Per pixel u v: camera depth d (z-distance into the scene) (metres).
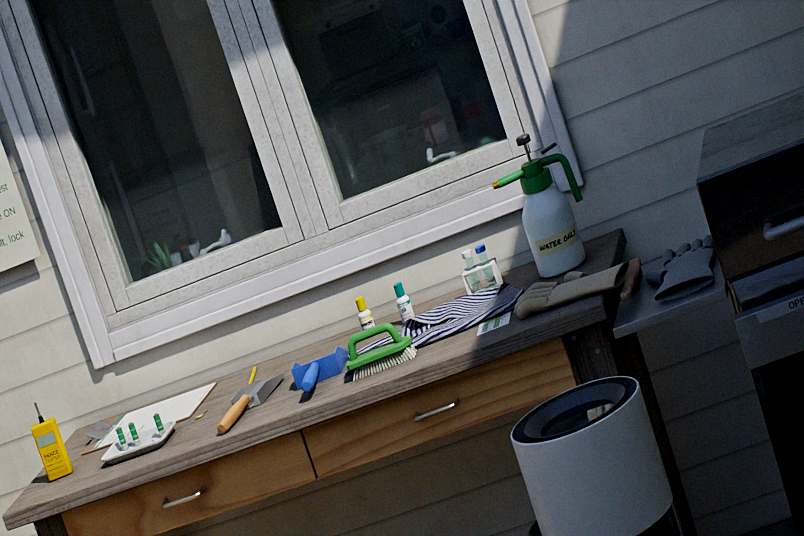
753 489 5.004
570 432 3.532
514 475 5.156
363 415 4.679
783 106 4.545
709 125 4.851
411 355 4.654
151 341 5.315
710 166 4.334
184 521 4.849
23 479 5.514
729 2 4.779
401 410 4.653
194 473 4.817
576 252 4.757
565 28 4.894
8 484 5.529
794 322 4.238
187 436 4.863
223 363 5.296
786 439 4.441
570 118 4.935
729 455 5.002
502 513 5.185
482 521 5.203
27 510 4.882
